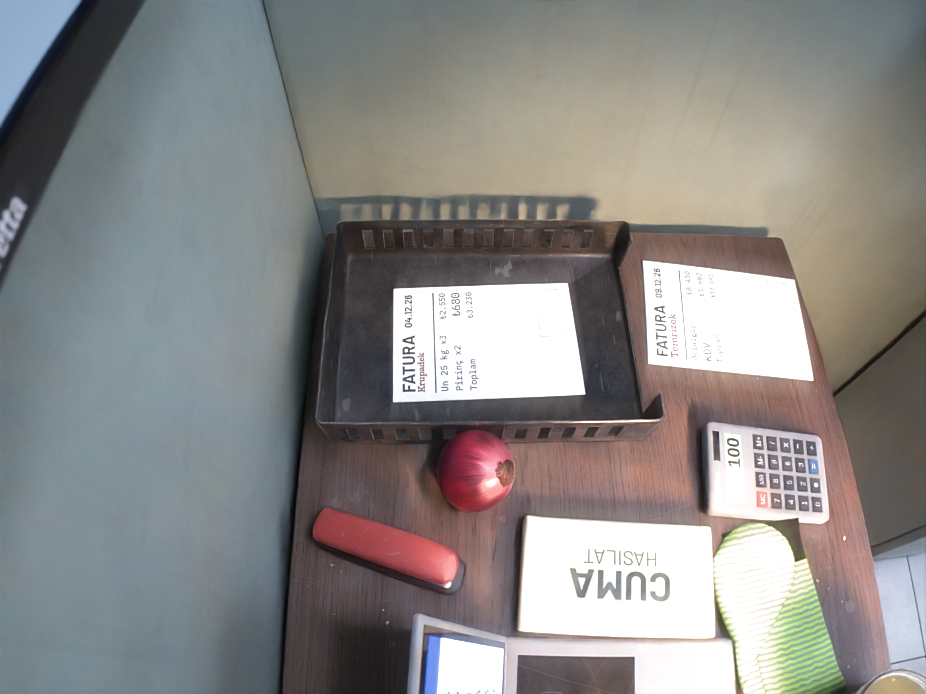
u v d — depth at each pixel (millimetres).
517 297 723
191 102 380
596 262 751
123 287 303
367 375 676
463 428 595
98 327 279
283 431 619
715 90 606
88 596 257
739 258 763
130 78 297
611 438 631
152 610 320
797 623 541
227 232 459
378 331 703
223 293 452
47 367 237
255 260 530
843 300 965
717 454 614
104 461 281
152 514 330
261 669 508
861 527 590
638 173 721
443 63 586
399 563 527
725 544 583
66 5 143
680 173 719
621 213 787
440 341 694
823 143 661
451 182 738
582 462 632
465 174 726
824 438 641
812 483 600
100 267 280
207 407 419
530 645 530
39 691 210
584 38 558
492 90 616
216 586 420
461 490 553
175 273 367
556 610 540
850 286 927
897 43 526
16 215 133
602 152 692
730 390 671
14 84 126
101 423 280
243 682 459
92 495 269
